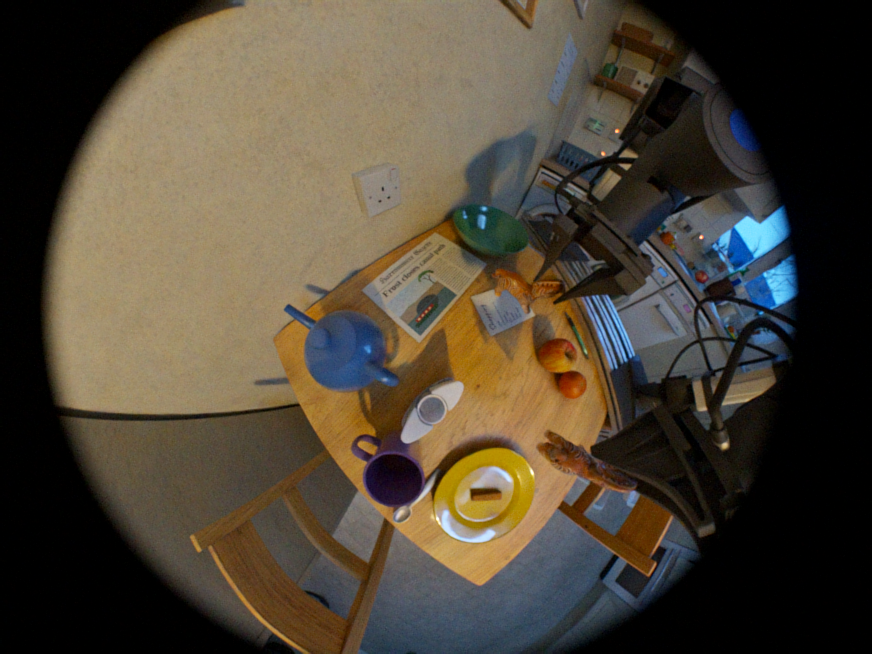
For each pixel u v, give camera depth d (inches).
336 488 17.32
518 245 15.34
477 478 7.60
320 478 16.83
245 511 3.83
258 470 10.25
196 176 2.75
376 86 4.91
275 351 14.19
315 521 7.13
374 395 10.47
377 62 3.75
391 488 5.99
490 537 4.98
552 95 10.82
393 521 6.17
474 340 12.50
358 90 4.68
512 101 9.90
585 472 2.94
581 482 21.21
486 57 5.05
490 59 5.25
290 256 9.67
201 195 3.39
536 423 9.31
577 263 15.27
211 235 4.79
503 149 16.18
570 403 9.75
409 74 4.98
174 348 5.02
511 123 12.77
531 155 22.04
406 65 4.43
